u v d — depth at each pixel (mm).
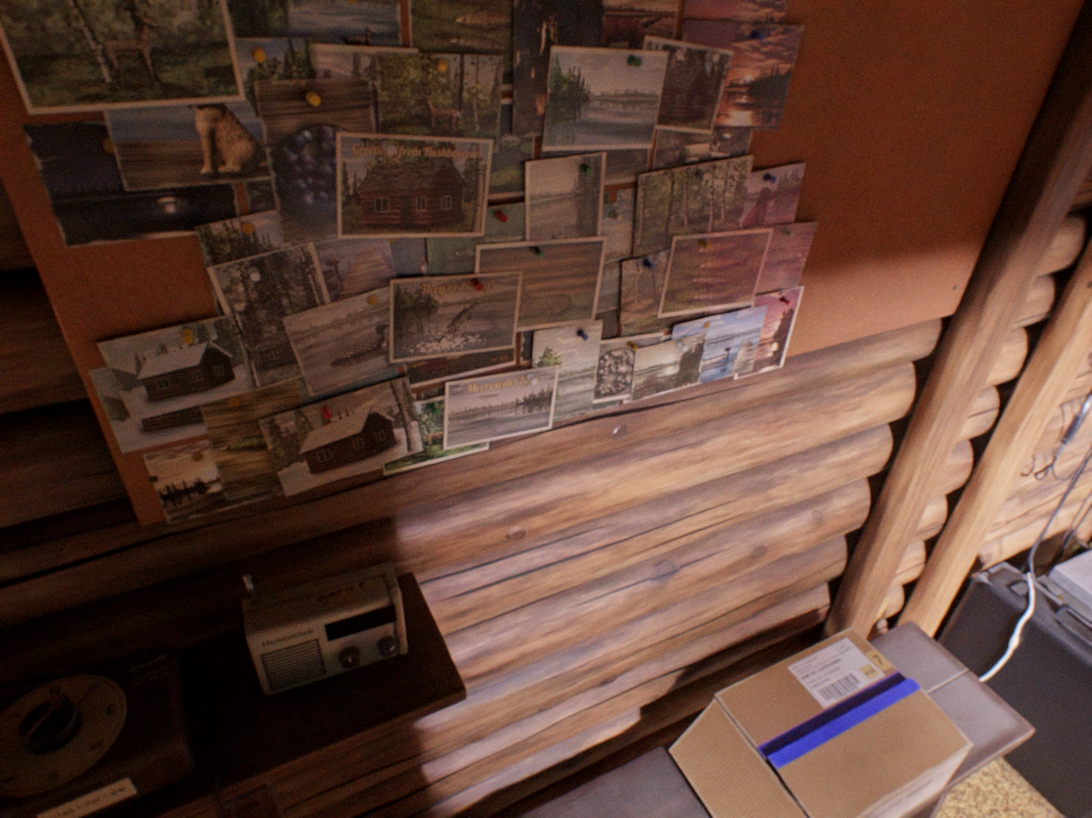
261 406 674
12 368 583
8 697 672
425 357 723
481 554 989
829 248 931
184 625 809
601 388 869
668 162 740
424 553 927
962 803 1769
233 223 573
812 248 916
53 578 696
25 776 610
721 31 683
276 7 511
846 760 1234
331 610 717
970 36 844
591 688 1318
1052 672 1679
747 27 694
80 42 468
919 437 1297
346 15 534
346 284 645
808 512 1371
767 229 851
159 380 611
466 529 942
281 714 733
